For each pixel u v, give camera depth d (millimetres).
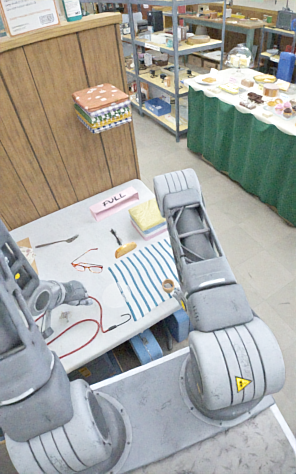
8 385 265
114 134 1232
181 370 516
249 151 2051
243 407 394
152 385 503
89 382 1224
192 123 2570
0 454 1194
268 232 2056
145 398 488
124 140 1280
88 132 1161
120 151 1308
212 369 331
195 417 458
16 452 278
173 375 512
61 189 1276
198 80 2351
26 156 1086
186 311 716
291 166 1756
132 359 1511
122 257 1094
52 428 290
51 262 1108
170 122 3126
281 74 3401
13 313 275
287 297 1679
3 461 1170
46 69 914
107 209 1298
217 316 379
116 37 959
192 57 4971
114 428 390
